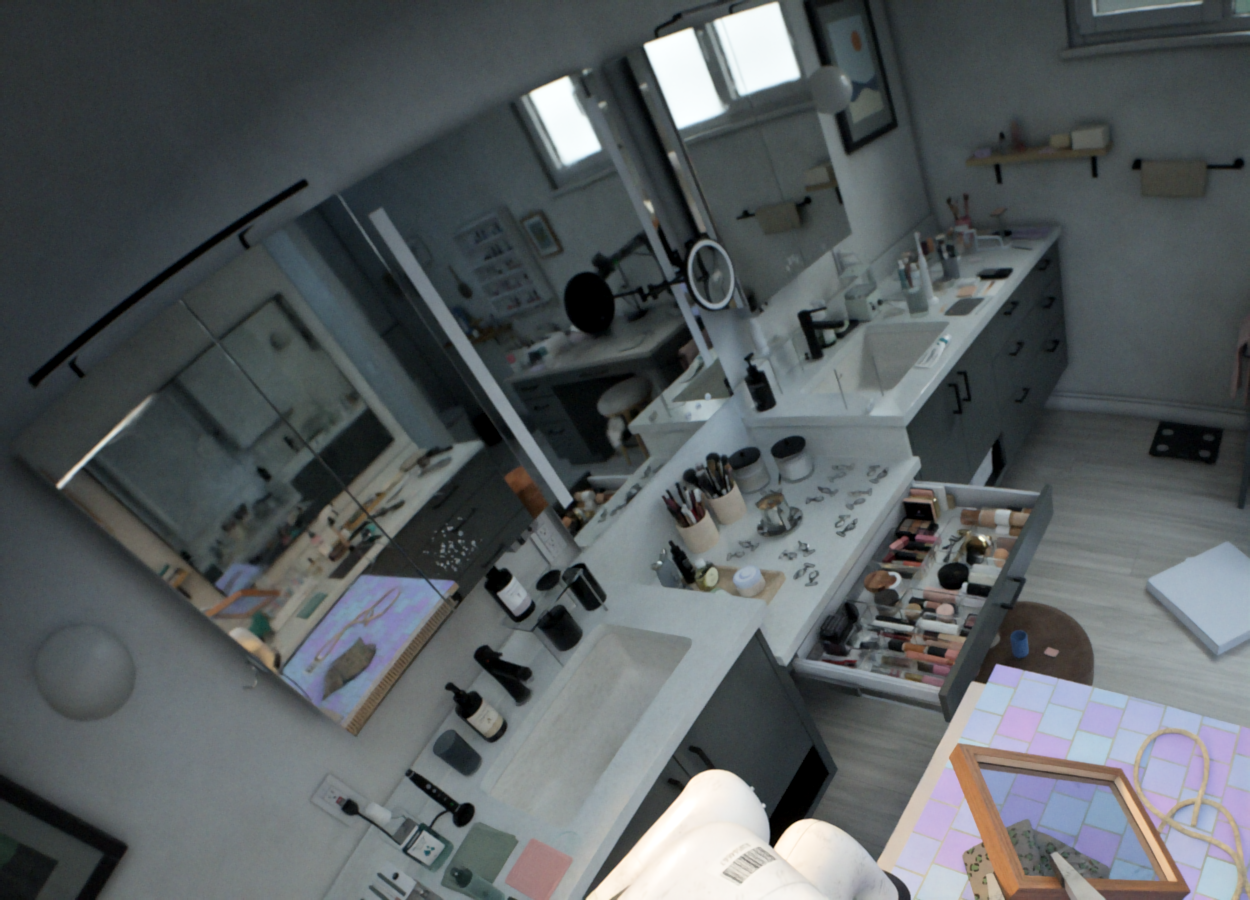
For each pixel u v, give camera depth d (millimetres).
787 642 1594
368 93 810
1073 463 2813
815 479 1923
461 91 933
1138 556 2436
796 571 1720
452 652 1429
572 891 1216
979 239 2349
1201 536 2403
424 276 1035
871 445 1865
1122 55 1614
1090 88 1755
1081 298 2511
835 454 1956
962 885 1073
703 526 1824
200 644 958
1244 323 2059
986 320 1954
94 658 718
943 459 2021
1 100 444
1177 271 2212
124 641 845
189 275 731
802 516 1821
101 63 507
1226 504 2453
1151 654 2203
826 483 1896
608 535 1693
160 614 884
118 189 599
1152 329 2481
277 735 1132
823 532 1775
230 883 1110
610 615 1602
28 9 418
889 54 1860
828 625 1668
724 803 488
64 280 595
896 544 1805
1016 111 1932
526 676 1387
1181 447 2660
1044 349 2514
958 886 1074
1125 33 1570
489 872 1289
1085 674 1707
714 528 1867
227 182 712
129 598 833
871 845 2150
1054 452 2887
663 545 1871
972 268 2182
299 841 1224
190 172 664
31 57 446
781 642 1600
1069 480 2759
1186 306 2320
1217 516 2433
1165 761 1073
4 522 643
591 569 1684
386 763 1362
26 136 483
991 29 1698
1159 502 2553
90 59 496
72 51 476
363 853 1353
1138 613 2302
